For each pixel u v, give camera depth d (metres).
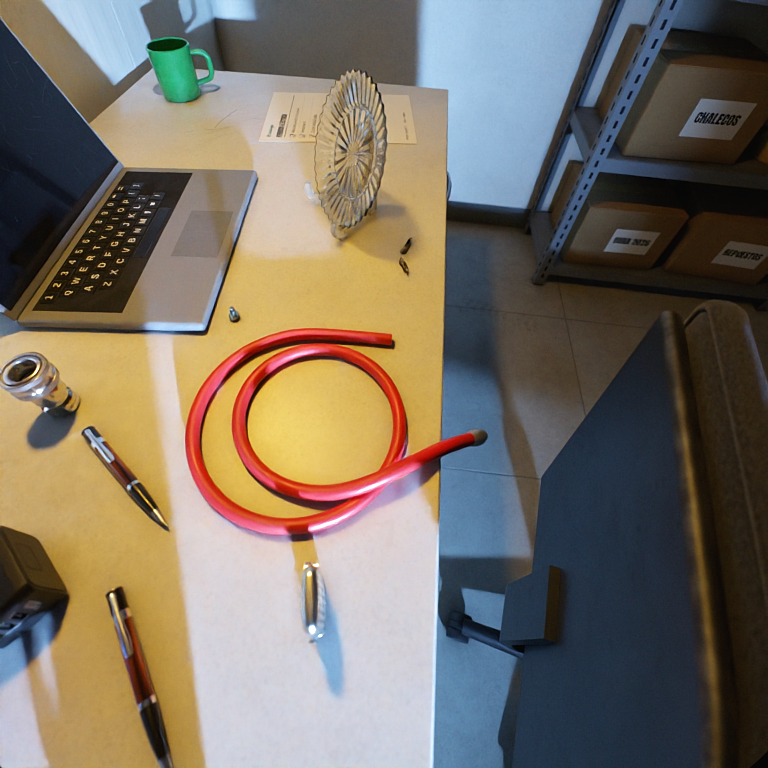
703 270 1.477
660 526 0.269
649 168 1.173
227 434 0.416
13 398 0.431
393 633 0.322
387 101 0.873
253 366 0.465
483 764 0.790
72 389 0.440
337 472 0.397
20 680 0.295
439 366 0.473
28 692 0.291
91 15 0.817
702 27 1.162
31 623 0.309
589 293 1.566
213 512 0.371
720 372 0.294
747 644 0.205
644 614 0.263
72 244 0.554
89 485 0.381
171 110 0.825
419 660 0.312
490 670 0.878
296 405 0.438
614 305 1.533
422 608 0.332
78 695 0.292
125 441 0.408
